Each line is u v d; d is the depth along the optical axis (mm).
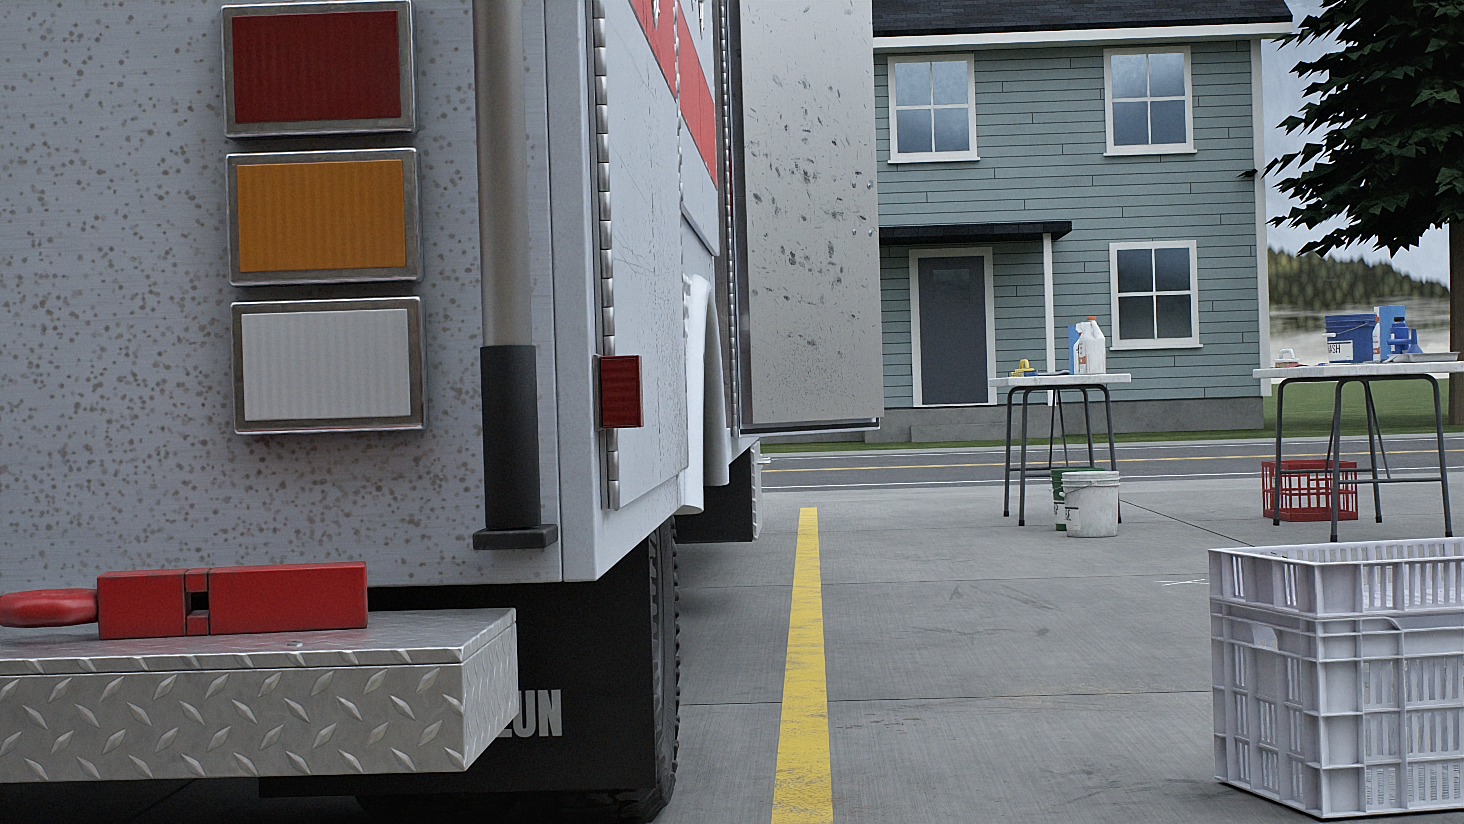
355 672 1634
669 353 2787
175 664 1639
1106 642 6100
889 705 5012
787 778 4100
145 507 1942
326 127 1907
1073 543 9942
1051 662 5698
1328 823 3534
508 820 3776
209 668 1639
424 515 1933
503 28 1847
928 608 7201
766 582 8389
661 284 2675
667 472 2678
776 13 5302
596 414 1939
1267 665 3746
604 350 1983
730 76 5194
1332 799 3568
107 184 1941
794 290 5340
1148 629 6389
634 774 3228
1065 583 7952
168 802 4053
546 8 1926
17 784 4304
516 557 1931
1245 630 3821
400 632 1746
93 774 1642
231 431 1939
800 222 5369
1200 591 7491
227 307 1938
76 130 1942
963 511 12797
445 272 1931
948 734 4565
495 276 1848
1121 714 4766
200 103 1937
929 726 4681
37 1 1942
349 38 1902
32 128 1943
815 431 5465
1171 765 4114
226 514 1940
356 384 1904
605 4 2020
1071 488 10317
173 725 1639
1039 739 4464
